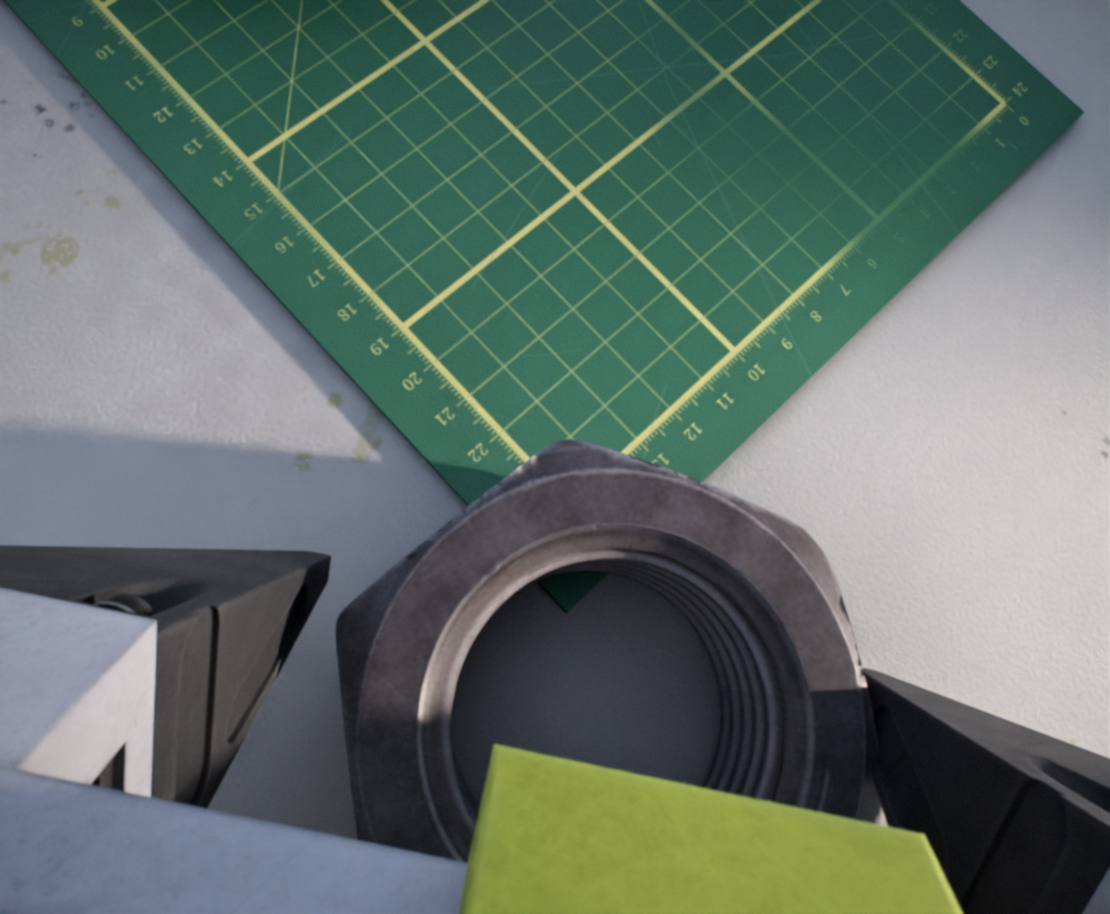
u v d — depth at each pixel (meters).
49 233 0.169
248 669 0.106
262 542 0.158
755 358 0.176
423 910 0.051
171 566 0.105
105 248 0.169
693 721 0.158
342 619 0.124
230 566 0.113
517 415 0.167
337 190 0.175
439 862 0.055
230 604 0.094
